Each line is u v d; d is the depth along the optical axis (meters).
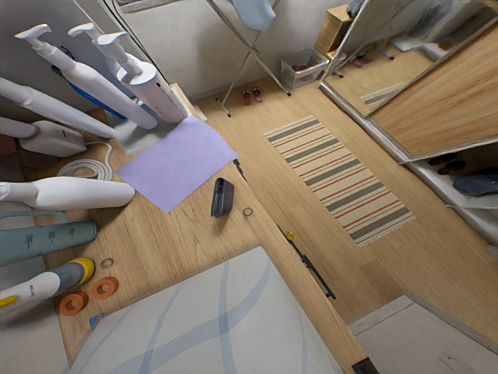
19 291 0.197
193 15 0.891
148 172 0.331
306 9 1.111
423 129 1.017
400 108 1.058
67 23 0.240
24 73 0.275
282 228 1.145
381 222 1.146
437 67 0.806
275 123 1.424
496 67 0.663
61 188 0.202
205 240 0.290
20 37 0.164
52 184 0.199
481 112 0.770
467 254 1.080
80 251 0.286
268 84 1.565
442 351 0.695
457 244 1.100
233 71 1.369
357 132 1.385
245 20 0.704
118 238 0.293
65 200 0.205
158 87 0.263
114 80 0.344
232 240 0.289
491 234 1.038
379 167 1.282
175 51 1.032
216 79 1.378
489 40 0.641
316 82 1.566
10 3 0.204
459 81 0.771
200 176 0.328
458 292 1.013
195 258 0.281
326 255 1.088
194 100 1.510
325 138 1.364
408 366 0.693
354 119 1.413
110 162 0.340
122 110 0.285
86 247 0.288
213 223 0.299
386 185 1.235
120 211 0.308
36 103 0.229
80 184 0.221
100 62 0.303
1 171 0.309
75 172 0.334
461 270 1.051
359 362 0.234
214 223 0.299
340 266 1.066
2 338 0.207
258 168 1.291
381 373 0.706
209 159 0.339
